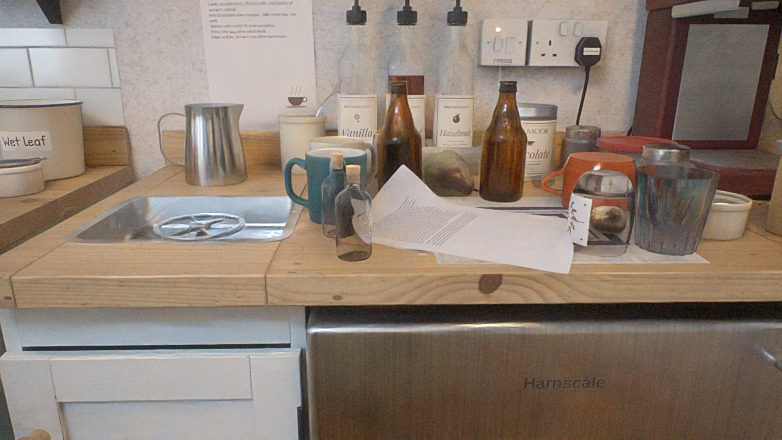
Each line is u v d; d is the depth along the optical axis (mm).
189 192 899
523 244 652
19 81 1078
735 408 617
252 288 564
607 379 600
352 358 581
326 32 1075
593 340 585
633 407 612
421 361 585
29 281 553
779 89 1138
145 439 643
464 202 844
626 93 1130
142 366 608
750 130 1017
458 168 853
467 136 1031
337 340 575
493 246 645
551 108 982
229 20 1058
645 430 621
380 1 1062
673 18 959
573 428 617
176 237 711
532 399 604
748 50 972
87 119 1103
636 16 1087
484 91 1118
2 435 731
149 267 577
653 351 592
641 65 1066
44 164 959
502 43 1060
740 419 622
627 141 926
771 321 592
